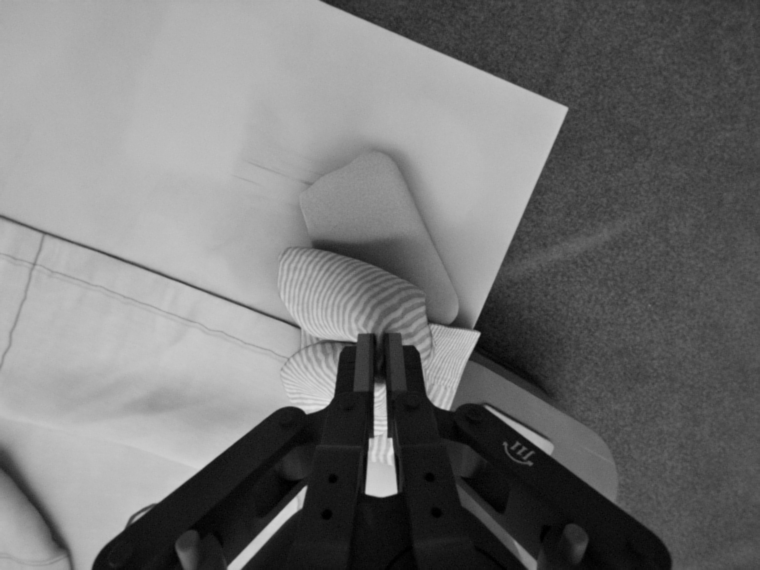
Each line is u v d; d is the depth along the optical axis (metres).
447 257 0.277
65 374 0.275
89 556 0.284
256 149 0.274
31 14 0.271
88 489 0.281
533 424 0.734
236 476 0.106
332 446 0.109
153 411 0.270
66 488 0.281
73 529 0.283
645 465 1.041
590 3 0.993
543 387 1.033
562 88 1.002
